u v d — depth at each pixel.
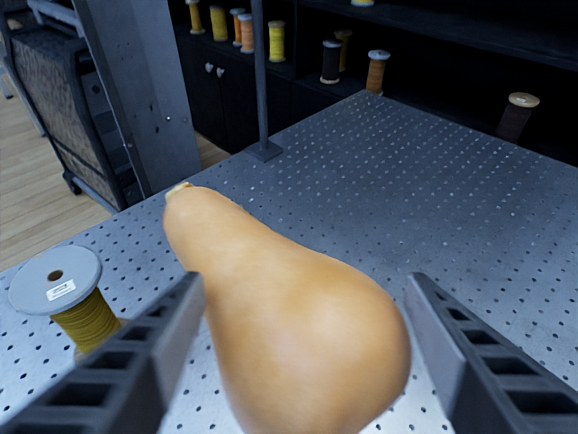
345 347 0.097
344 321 0.100
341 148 0.772
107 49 1.054
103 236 0.580
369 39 1.527
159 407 0.083
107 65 1.068
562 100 1.160
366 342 0.099
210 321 0.121
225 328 0.112
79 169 1.651
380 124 0.848
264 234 0.130
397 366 0.103
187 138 1.359
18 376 0.416
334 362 0.095
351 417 0.098
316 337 0.097
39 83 1.352
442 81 1.399
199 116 2.164
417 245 0.567
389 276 0.522
